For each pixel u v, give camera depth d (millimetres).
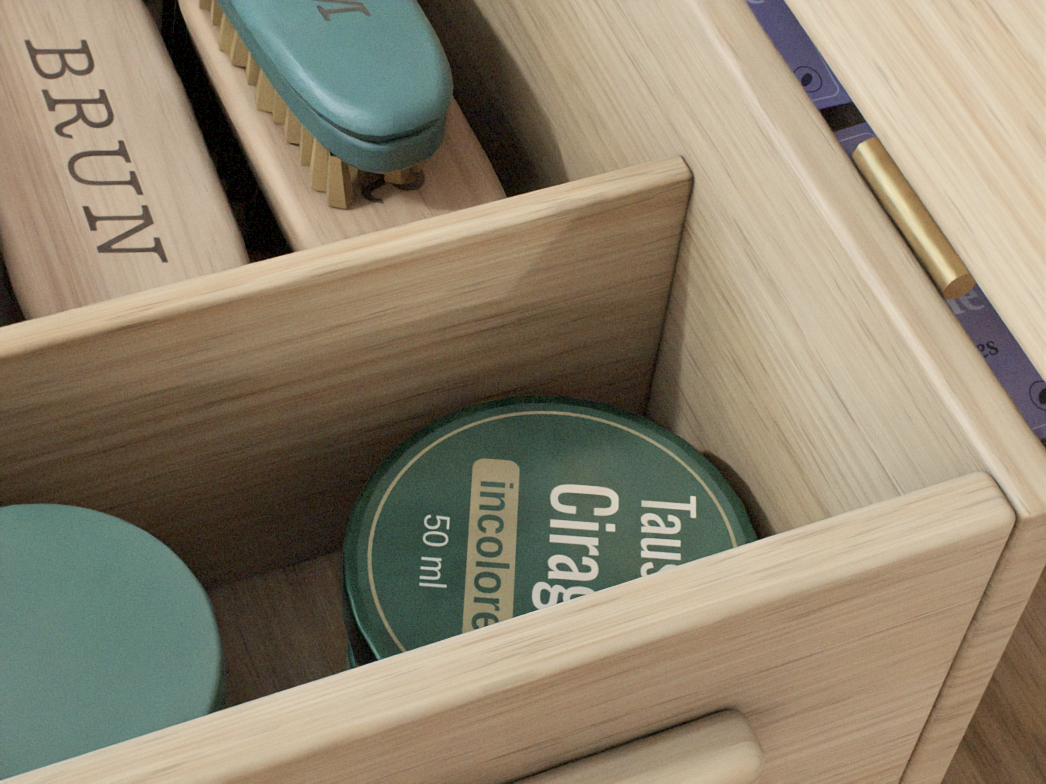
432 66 434
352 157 434
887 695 349
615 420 410
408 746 298
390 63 433
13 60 464
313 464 418
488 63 485
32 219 439
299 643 432
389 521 392
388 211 447
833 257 353
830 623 320
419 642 378
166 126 457
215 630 330
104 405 380
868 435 358
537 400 411
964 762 436
